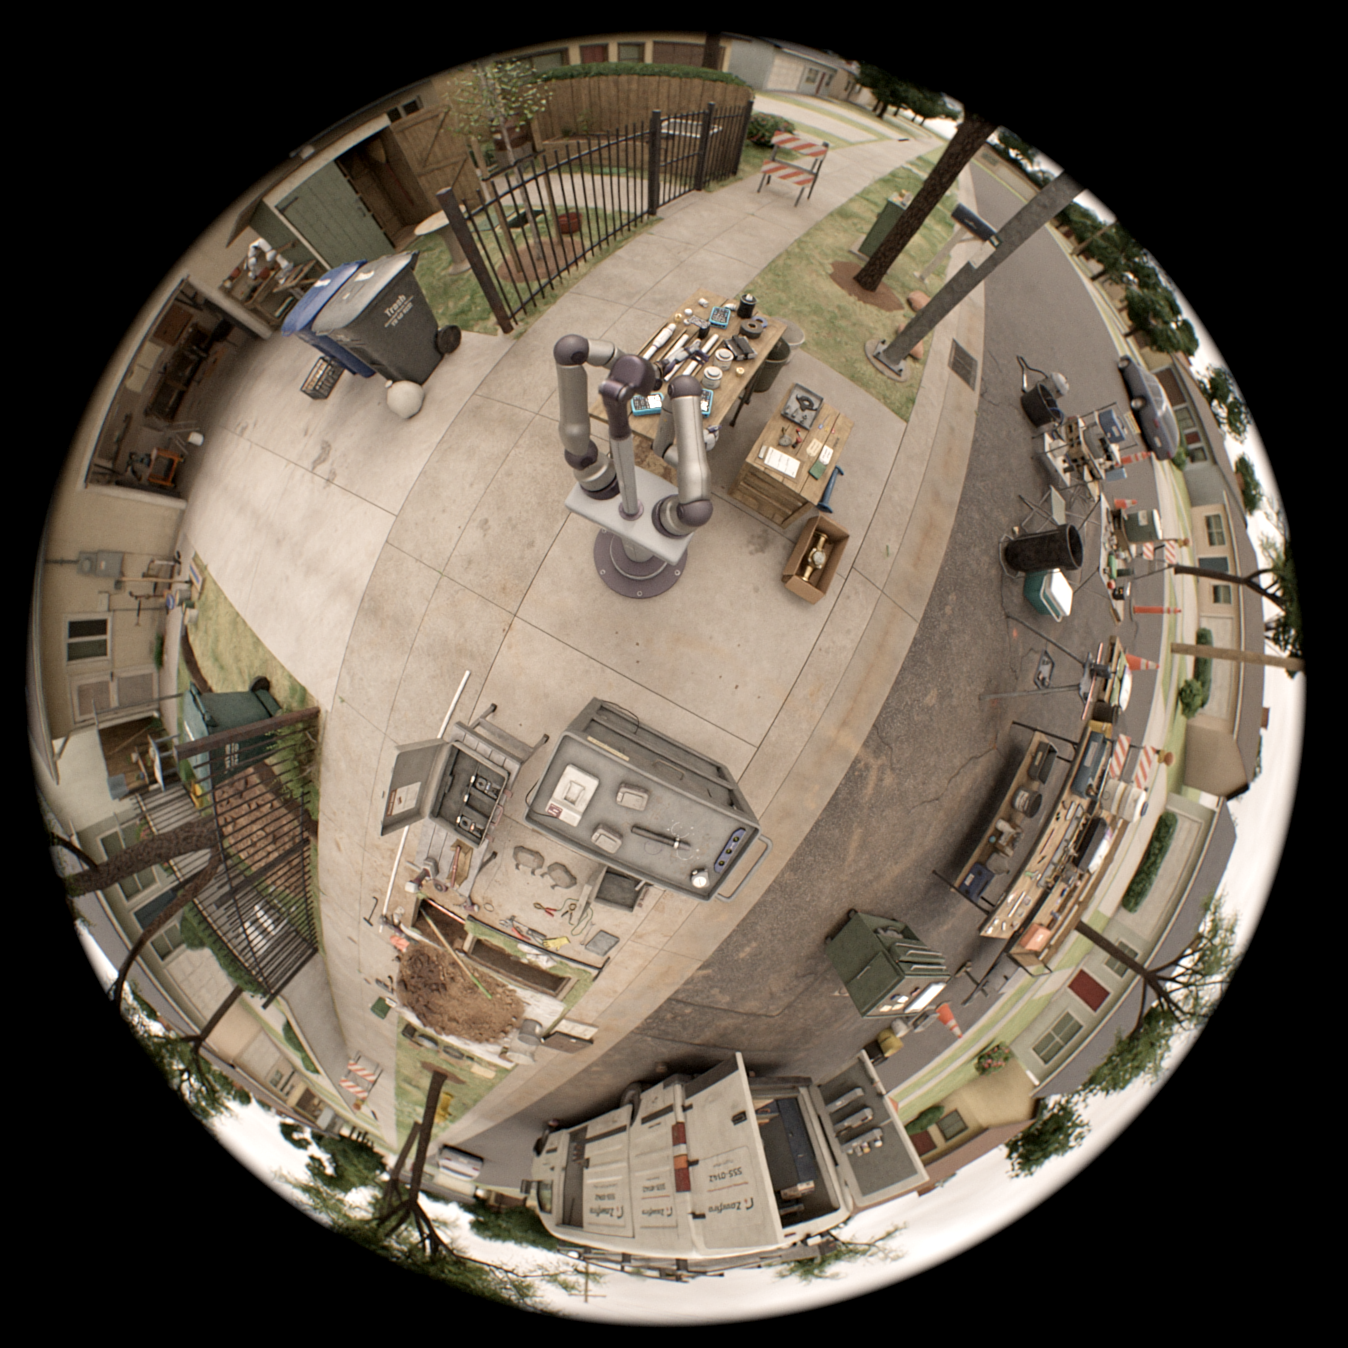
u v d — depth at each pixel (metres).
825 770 2.227
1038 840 1.531
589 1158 1.690
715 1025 2.530
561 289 1.708
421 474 1.855
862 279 1.665
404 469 1.839
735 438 1.938
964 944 2.660
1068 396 1.890
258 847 1.781
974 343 1.834
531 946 2.250
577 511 1.197
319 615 1.914
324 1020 2.141
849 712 2.190
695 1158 1.174
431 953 2.253
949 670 2.197
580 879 2.223
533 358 1.791
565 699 2.078
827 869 2.327
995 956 2.827
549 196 0.998
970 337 1.823
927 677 2.191
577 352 0.625
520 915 2.248
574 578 2.001
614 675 2.075
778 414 1.498
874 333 1.844
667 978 2.401
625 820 1.341
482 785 1.571
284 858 1.731
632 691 2.091
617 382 0.502
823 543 1.954
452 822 1.615
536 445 1.887
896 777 2.267
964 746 2.282
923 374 1.887
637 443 1.666
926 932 2.540
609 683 2.079
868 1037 2.804
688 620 2.059
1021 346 1.801
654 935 2.317
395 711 2.033
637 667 2.076
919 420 1.949
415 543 1.914
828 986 2.536
